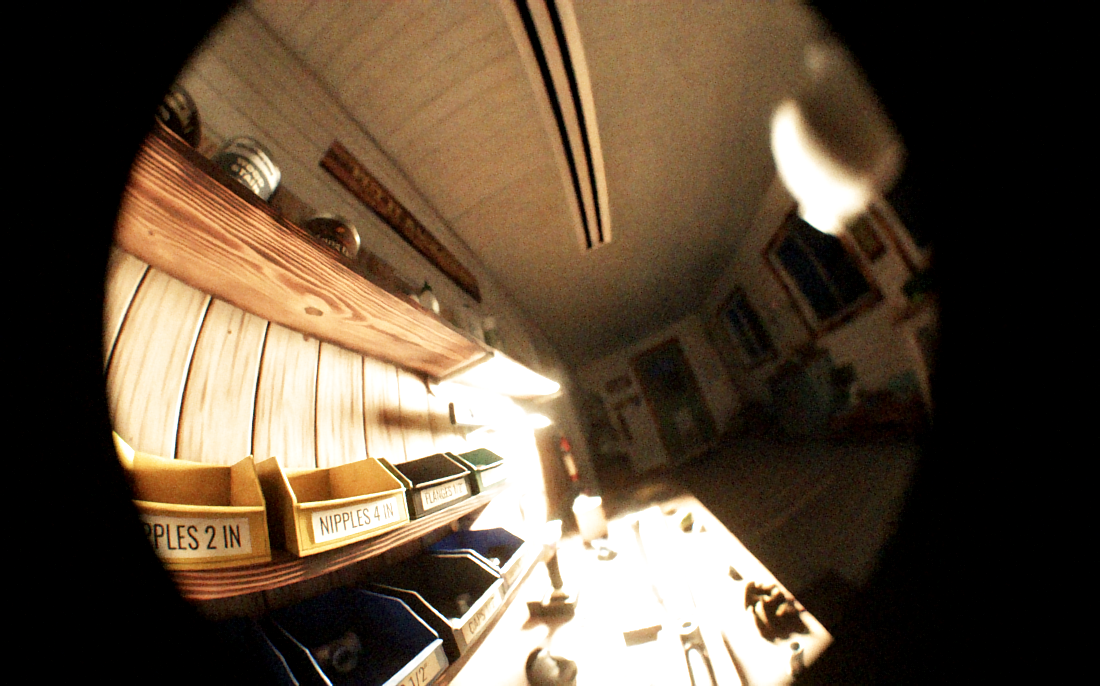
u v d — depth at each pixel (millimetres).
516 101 784
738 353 3155
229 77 162
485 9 462
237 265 166
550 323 2649
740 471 1996
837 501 631
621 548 575
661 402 4043
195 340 141
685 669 116
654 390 4161
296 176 364
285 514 107
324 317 295
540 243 1567
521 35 398
